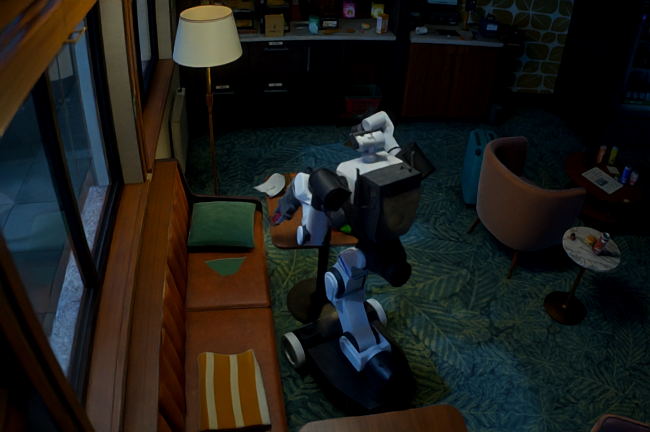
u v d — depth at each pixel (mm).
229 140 4770
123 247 2259
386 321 3084
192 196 3187
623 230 4104
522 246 3427
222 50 2802
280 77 4630
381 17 4479
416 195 2134
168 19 3705
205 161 4490
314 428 1865
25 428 1083
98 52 2132
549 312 3345
